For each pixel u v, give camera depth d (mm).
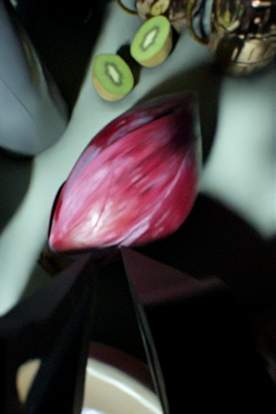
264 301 252
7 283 292
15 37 220
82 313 97
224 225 278
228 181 291
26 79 245
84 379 86
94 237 210
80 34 385
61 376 81
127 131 207
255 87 320
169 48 323
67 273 99
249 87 321
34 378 82
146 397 133
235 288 259
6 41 211
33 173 328
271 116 306
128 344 257
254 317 214
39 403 77
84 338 92
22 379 199
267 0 229
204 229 279
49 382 81
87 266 110
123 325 263
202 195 290
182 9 311
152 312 51
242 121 309
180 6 306
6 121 262
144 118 211
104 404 228
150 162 197
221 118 314
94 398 227
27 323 58
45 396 78
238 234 273
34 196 319
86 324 97
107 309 270
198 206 287
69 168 323
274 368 153
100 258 258
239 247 269
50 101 290
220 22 267
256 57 280
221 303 50
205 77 334
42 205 314
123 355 160
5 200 323
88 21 390
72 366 83
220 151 302
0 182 331
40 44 390
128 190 198
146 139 199
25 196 320
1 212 319
